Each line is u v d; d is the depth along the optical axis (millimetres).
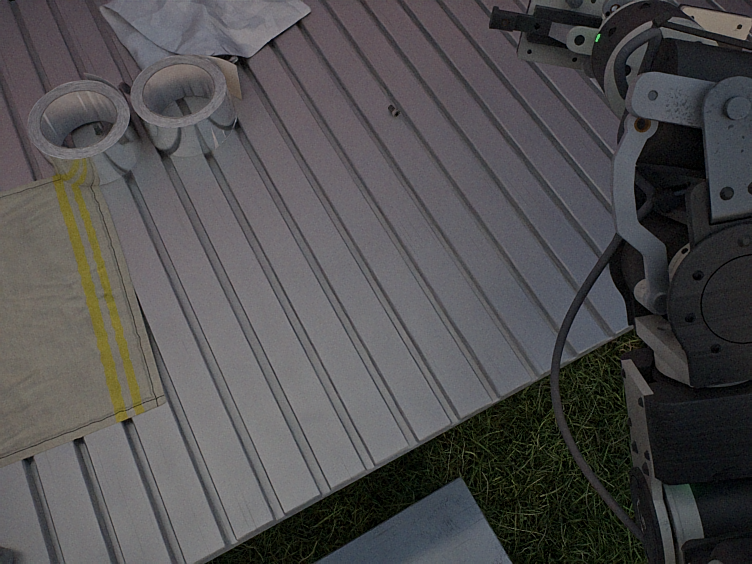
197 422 589
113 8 775
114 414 591
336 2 832
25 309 637
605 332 643
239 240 674
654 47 281
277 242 673
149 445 580
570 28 373
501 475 1310
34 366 611
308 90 766
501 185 712
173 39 769
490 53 793
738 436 298
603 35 356
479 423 1342
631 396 340
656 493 330
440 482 1301
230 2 813
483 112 753
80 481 565
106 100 698
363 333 628
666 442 305
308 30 810
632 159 273
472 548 809
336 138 735
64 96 692
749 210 260
